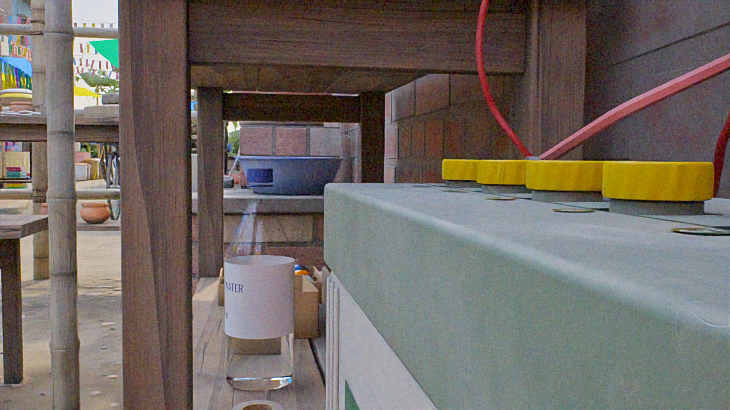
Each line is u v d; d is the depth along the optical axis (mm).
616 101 656
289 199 1742
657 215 247
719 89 516
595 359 119
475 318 181
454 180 478
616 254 143
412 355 250
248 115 1522
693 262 133
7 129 2887
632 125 631
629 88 634
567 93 637
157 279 585
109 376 1938
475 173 469
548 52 631
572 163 321
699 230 189
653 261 133
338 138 2195
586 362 122
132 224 579
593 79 704
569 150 480
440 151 1245
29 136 2904
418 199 330
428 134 1328
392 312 284
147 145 577
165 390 593
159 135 578
